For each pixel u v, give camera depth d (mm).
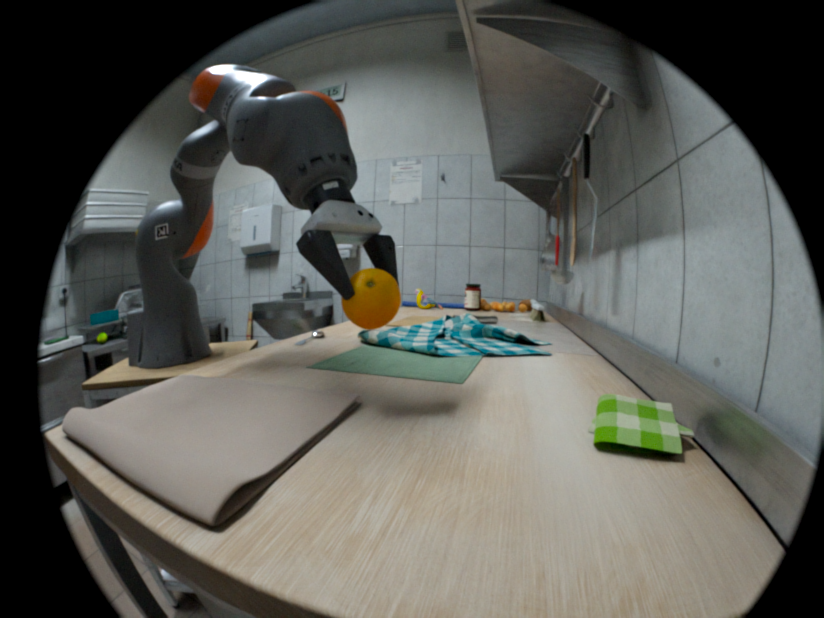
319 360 605
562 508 213
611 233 710
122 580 274
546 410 393
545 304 1995
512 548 178
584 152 612
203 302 2486
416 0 1336
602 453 286
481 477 255
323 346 730
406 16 1551
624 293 641
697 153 270
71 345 1055
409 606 137
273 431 292
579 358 685
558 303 1592
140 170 1677
